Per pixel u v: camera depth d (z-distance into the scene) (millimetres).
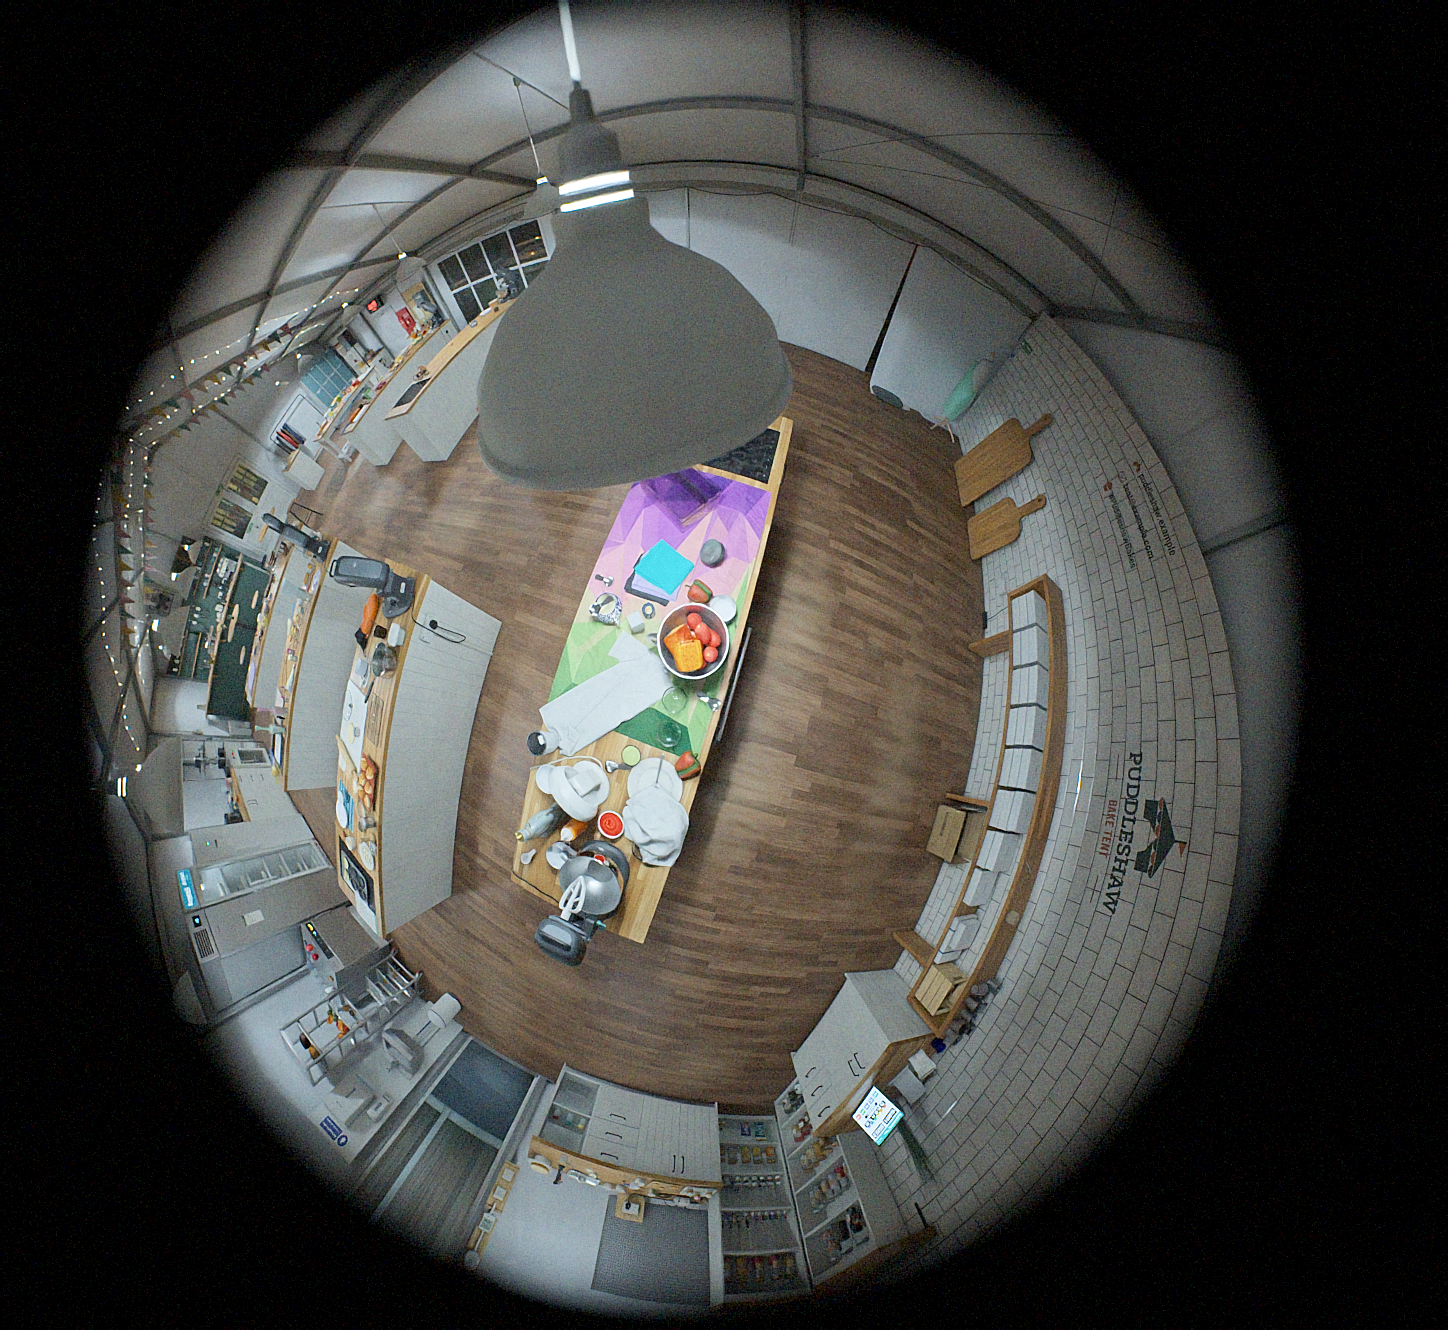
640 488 1342
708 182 998
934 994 922
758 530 1297
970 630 2160
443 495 2482
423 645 1403
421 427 1998
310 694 1402
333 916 1118
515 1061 1318
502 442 220
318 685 1501
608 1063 1416
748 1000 1630
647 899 1039
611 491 2383
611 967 1709
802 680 2107
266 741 1907
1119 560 626
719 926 1796
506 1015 1496
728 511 1314
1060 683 1049
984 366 1434
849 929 1741
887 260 1251
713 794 1984
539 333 149
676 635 1071
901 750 2002
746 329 187
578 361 166
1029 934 662
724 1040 1518
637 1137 763
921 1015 875
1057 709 1021
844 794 1962
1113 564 676
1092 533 832
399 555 2374
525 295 143
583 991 1639
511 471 240
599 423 200
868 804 1940
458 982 1539
